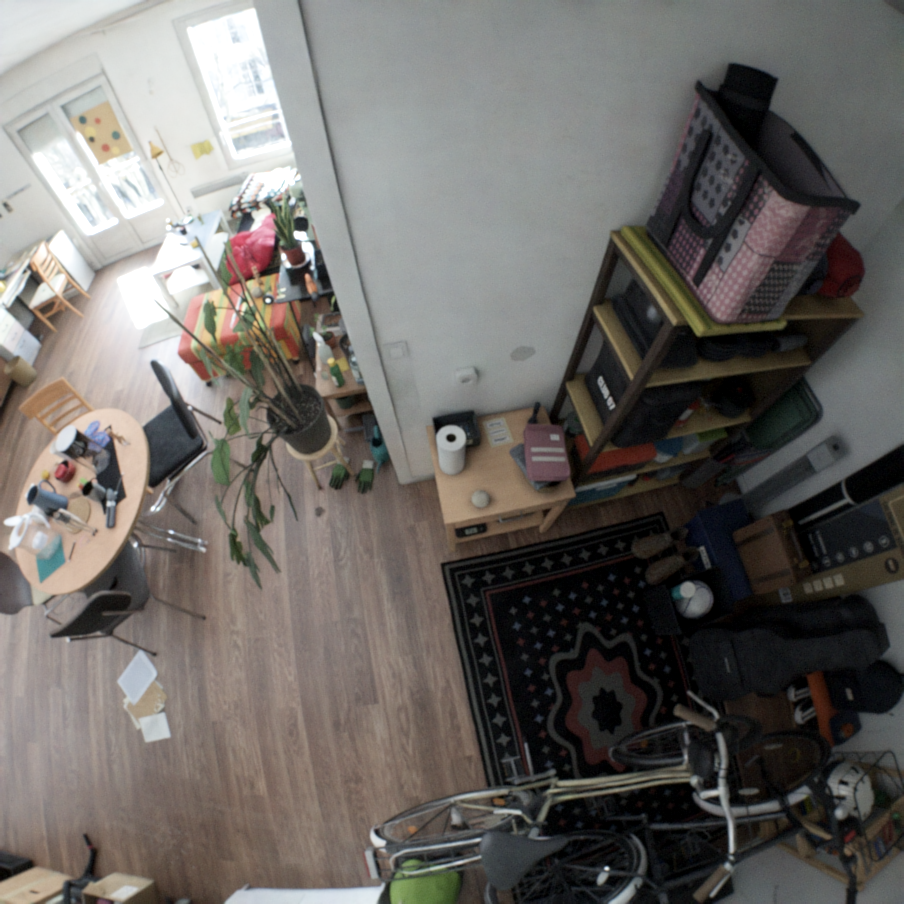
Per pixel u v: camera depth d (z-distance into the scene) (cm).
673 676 180.9
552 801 125.3
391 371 141.6
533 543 217.1
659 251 91.3
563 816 151.5
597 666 186.2
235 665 186.5
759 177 53.0
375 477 236.4
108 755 154.8
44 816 128.1
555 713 176.4
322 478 236.5
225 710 174.9
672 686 178.6
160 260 283.8
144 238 365.2
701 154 63.4
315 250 214.4
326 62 51.7
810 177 56.9
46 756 147.1
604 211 94.5
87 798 139.8
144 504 228.7
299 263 221.7
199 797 150.9
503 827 104.8
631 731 169.6
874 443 127.3
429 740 172.1
